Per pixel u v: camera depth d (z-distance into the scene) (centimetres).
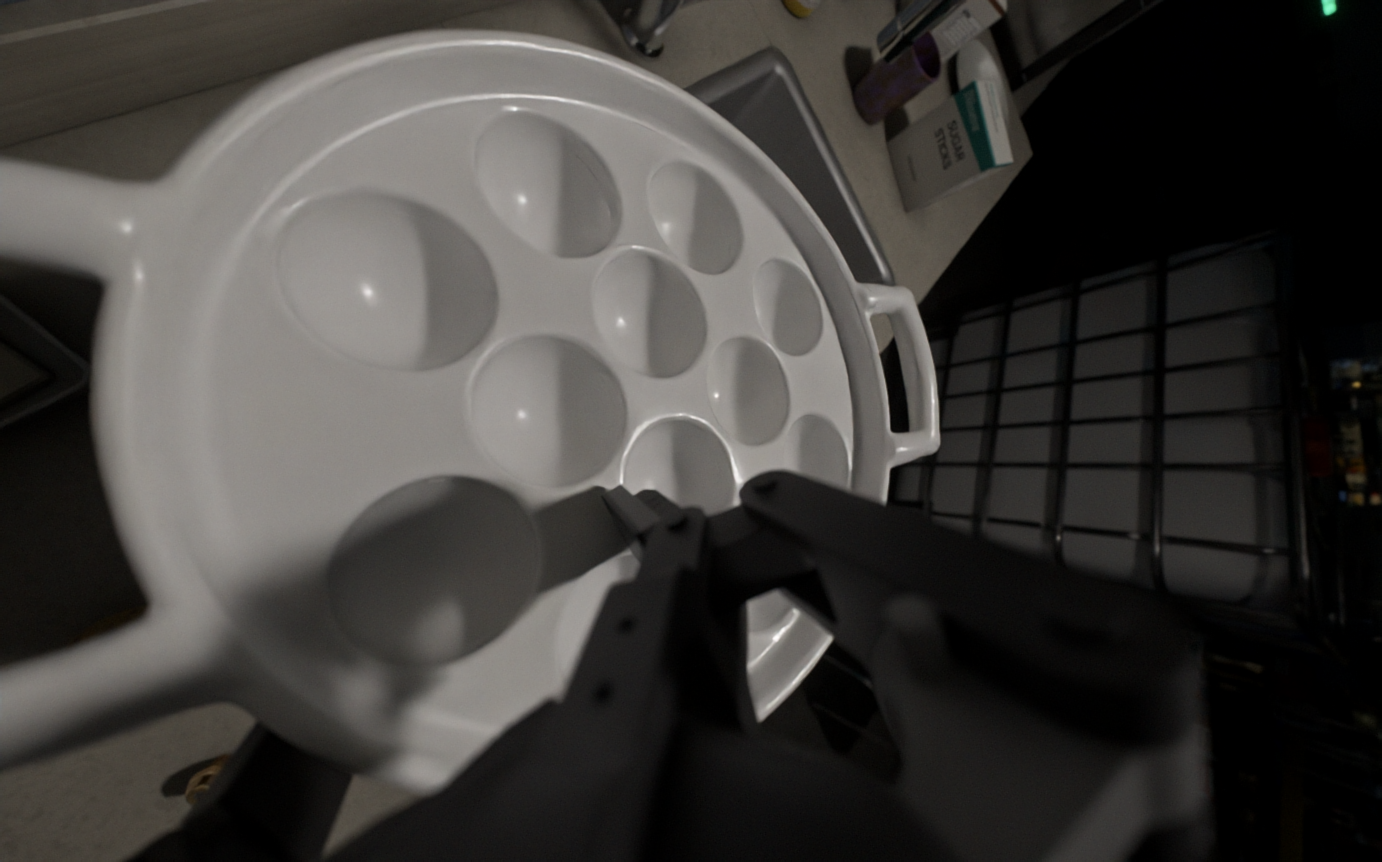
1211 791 205.2
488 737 9.8
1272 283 121.4
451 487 11.2
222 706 27.3
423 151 10.5
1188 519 113.1
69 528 24.5
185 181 7.2
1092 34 85.0
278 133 8.3
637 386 13.3
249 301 8.4
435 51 9.8
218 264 8.1
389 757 7.8
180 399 7.5
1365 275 280.4
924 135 63.6
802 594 7.6
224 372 8.1
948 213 77.0
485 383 12.0
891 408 216.5
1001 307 178.1
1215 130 302.8
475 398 11.6
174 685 6.2
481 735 9.7
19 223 5.9
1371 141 272.0
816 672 180.1
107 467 6.4
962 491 163.8
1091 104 337.9
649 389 13.5
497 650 10.2
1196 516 112.1
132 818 25.1
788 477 7.8
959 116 59.4
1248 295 120.7
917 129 64.0
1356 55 257.1
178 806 26.1
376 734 8.0
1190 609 125.2
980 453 163.3
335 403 9.0
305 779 7.7
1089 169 362.1
